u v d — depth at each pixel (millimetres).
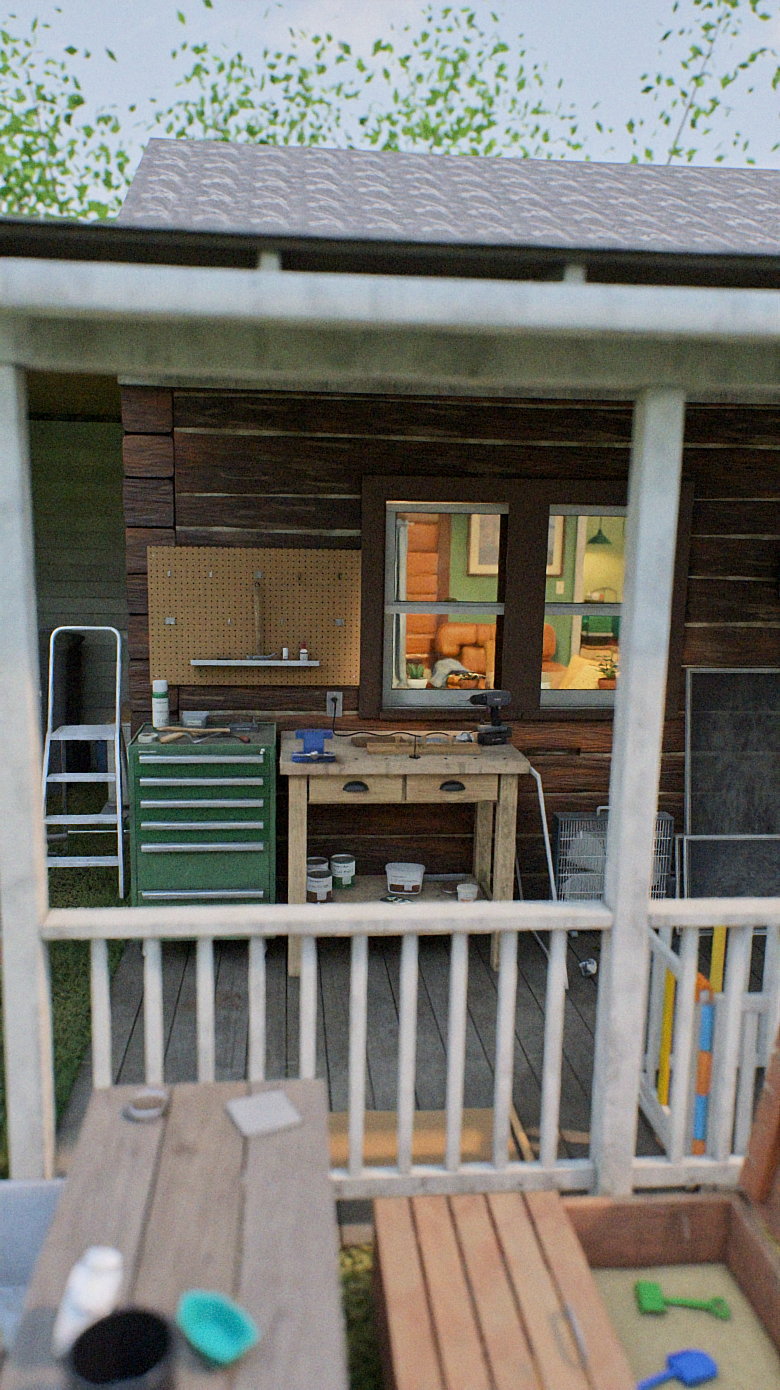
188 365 2218
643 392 2351
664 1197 2476
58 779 4915
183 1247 1809
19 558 2257
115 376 4990
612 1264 2476
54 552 7153
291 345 2231
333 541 4413
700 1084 2758
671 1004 2988
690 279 2293
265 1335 1621
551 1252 2254
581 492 4443
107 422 6881
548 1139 2668
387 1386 2090
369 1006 3883
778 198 6259
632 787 2487
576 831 4607
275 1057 3505
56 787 6752
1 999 3869
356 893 4377
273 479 4338
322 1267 1767
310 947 2514
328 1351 1593
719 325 2102
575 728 4661
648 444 2342
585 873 4600
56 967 4156
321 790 4004
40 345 2184
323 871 4303
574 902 2609
